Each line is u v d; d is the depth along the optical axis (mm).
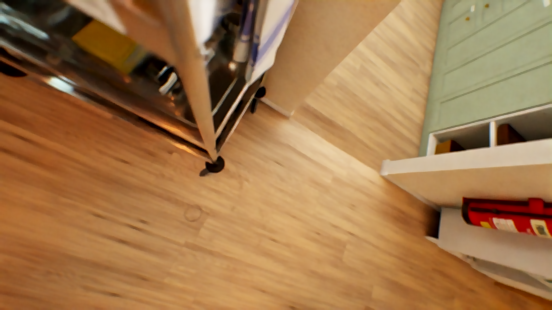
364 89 1499
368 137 1411
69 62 342
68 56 348
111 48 350
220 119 428
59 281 670
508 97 1168
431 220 1503
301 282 1004
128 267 749
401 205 1406
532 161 714
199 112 202
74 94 593
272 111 1138
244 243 932
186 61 119
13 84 724
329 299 1045
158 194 834
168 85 377
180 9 84
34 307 637
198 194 896
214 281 852
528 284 1161
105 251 732
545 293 1156
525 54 1202
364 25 518
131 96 369
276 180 1062
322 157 1214
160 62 379
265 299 919
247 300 888
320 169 1190
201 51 116
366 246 1211
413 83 1785
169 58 121
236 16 458
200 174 827
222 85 453
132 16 97
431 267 1400
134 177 813
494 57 1375
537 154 712
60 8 358
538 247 945
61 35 350
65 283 675
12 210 660
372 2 463
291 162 1120
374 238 1249
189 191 883
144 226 793
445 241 1300
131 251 762
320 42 621
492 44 1432
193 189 892
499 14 1505
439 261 1446
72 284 681
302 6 541
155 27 97
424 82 1864
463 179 995
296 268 1008
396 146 1514
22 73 612
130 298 733
